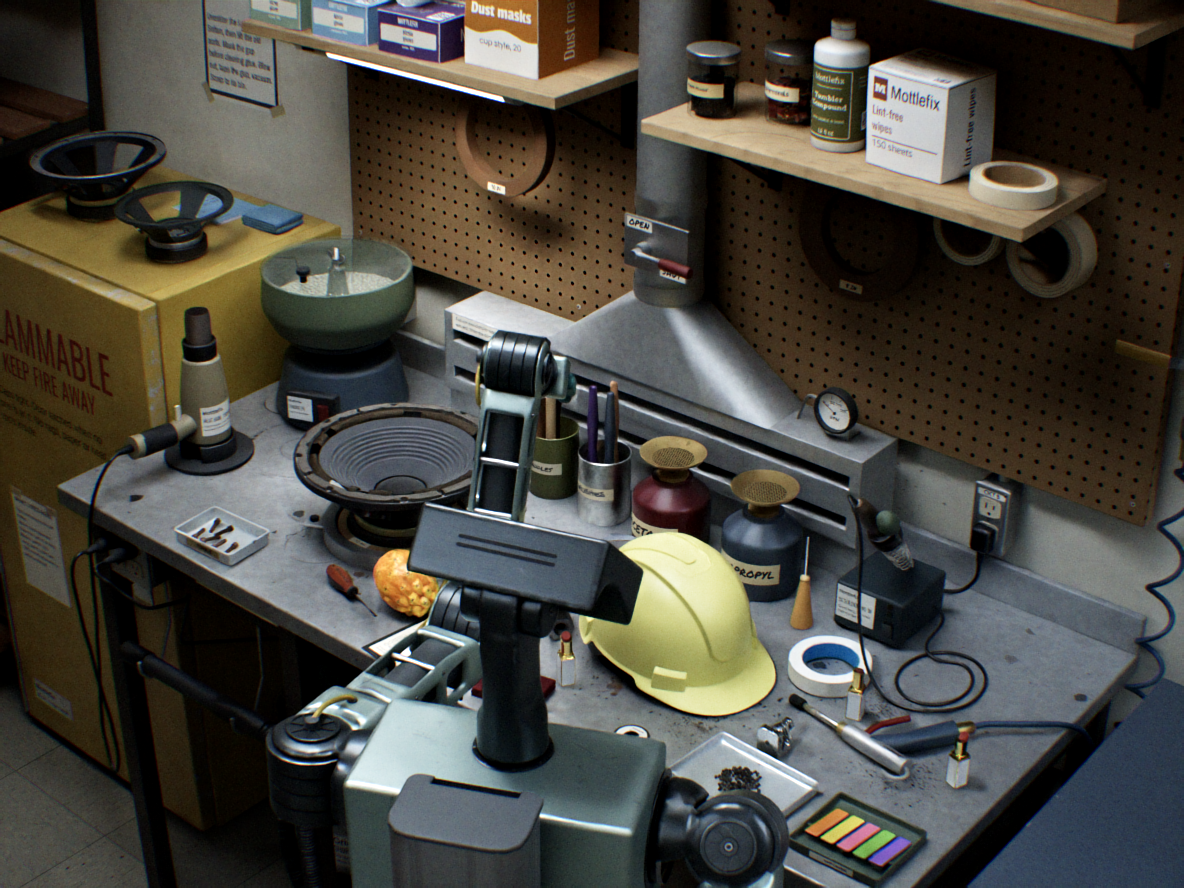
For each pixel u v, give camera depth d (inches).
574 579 69.07
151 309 122.19
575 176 117.64
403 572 104.64
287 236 131.81
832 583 109.55
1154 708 96.34
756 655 101.40
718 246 112.43
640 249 108.72
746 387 109.92
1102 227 95.38
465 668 86.13
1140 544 102.29
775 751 94.62
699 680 98.66
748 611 99.12
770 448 111.15
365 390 123.79
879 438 108.14
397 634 104.42
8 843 141.38
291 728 77.80
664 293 110.36
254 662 140.59
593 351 115.61
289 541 113.00
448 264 127.91
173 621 132.81
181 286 124.24
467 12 107.67
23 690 152.96
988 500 105.57
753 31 104.95
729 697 98.83
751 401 109.53
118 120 148.52
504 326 120.73
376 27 112.04
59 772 149.53
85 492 117.79
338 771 76.44
